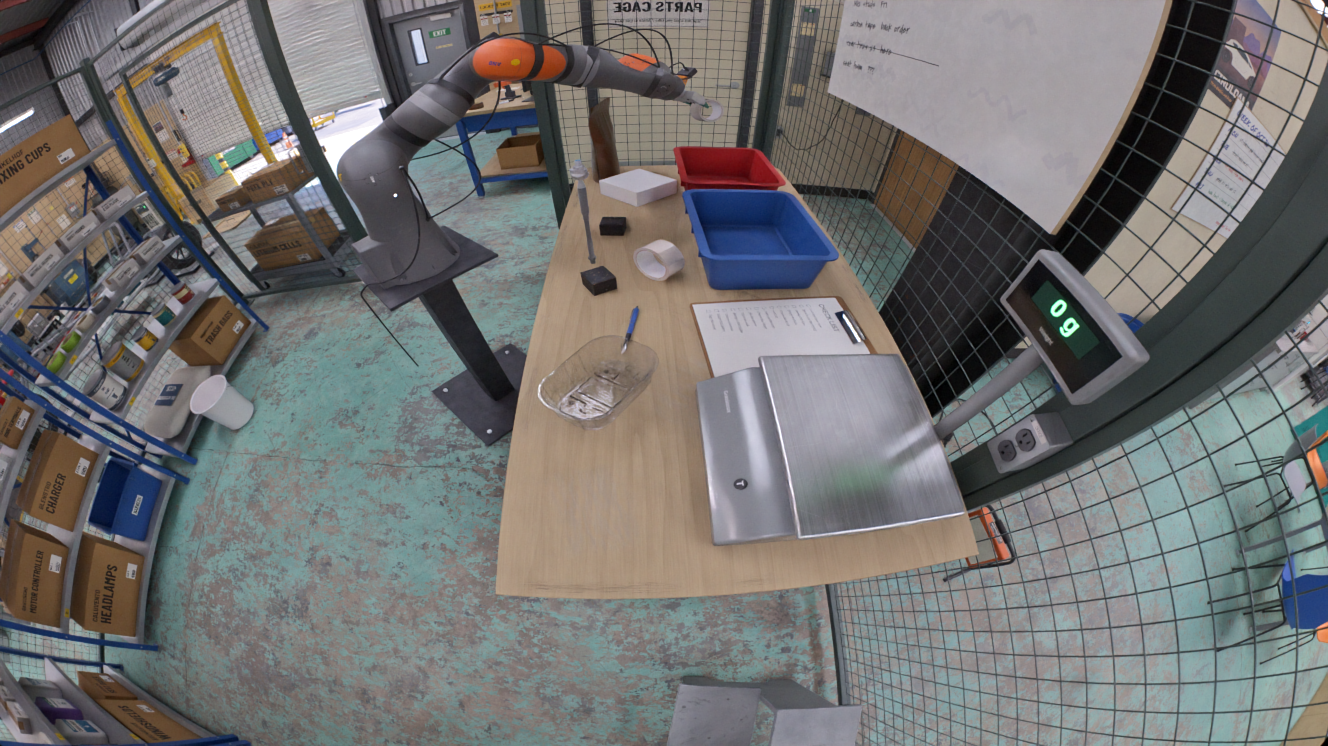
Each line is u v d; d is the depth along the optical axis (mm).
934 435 525
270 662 862
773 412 556
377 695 874
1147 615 865
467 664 1012
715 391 636
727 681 1005
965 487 586
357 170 688
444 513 1383
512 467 606
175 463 1391
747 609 1176
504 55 613
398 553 1263
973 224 596
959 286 669
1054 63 258
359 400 1709
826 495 474
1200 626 690
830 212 2823
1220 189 666
